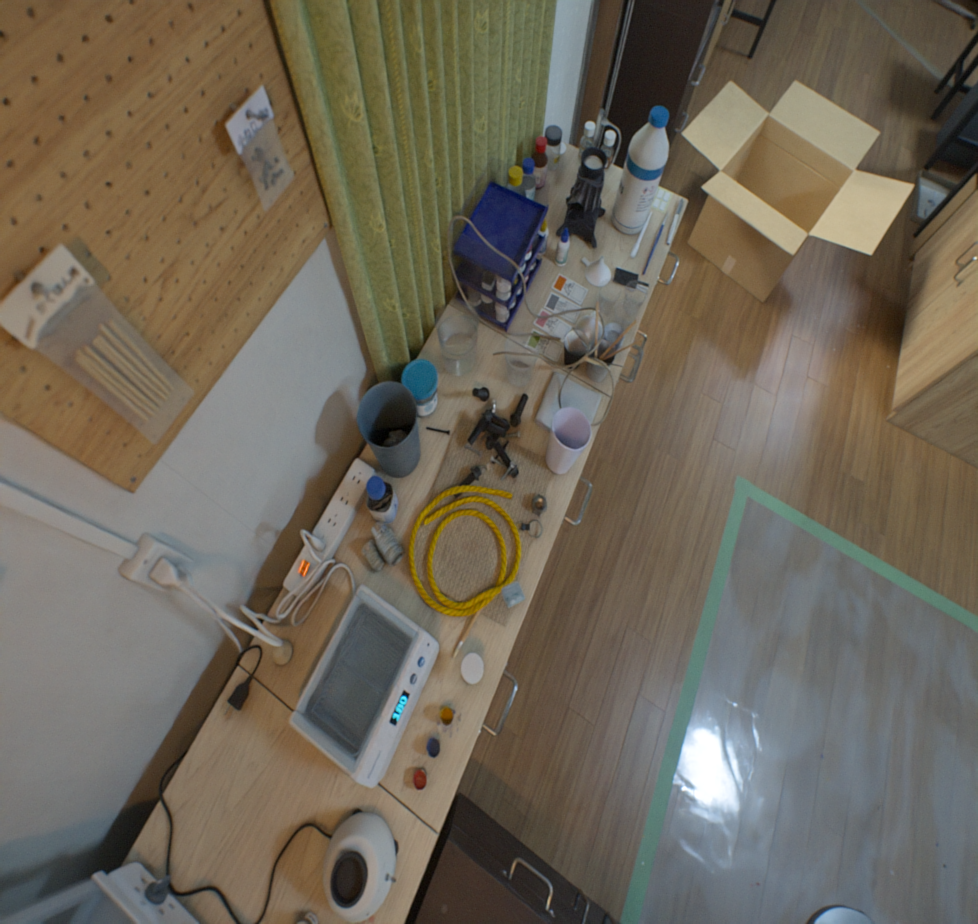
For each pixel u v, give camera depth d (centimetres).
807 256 218.0
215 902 69.1
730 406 189.6
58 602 53.4
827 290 211.0
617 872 135.3
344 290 81.9
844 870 136.0
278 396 76.0
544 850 136.9
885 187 182.3
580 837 138.2
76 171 38.5
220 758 75.6
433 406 95.4
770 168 213.8
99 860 77.6
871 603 162.8
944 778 144.5
